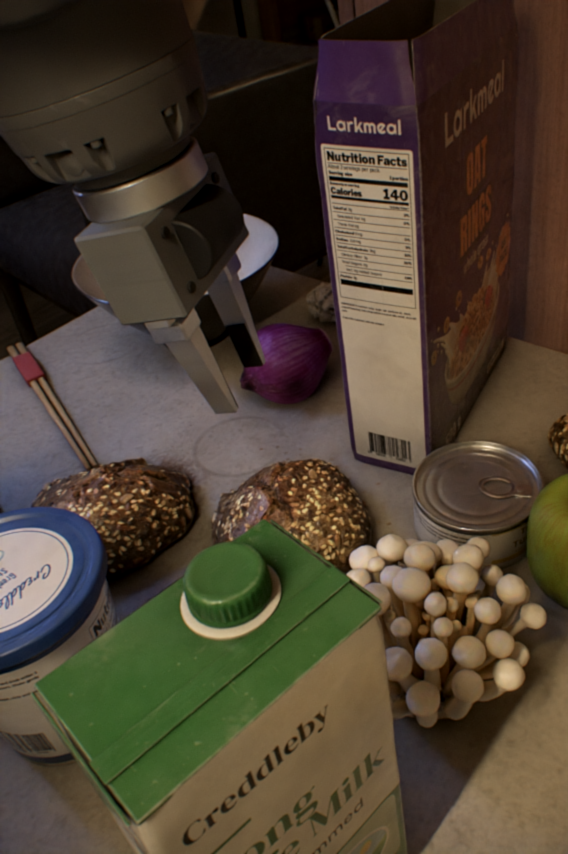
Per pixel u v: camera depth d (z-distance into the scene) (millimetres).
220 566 235
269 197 1683
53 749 392
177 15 341
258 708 210
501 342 662
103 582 367
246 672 219
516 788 377
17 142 343
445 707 392
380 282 468
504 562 484
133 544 500
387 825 308
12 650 331
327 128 422
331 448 593
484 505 483
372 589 371
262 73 1572
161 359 716
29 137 335
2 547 382
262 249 727
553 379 639
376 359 507
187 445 611
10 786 400
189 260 391
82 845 373
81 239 372
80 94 320
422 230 435
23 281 1869
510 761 388
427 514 477
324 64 404
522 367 656
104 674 223
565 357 662
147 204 368
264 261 714
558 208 649
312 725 230
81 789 395
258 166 1629
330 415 626
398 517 529
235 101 1530
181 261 385
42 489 550
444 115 428
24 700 359
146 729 207
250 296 685
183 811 200
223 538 497
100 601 374
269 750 218
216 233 390
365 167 426
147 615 239
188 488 557
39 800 393
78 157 338
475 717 408
